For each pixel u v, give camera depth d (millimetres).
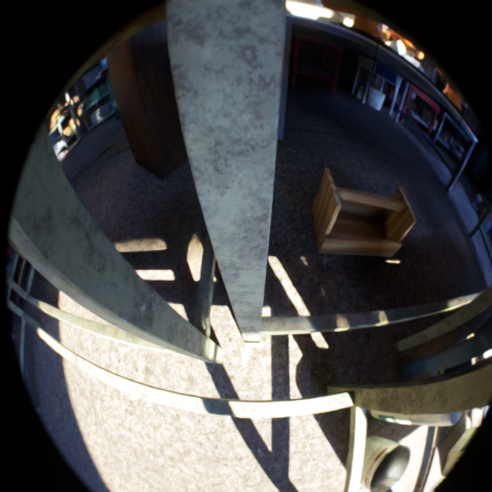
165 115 615
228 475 371
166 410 448
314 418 457
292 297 610
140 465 334
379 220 746
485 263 742
